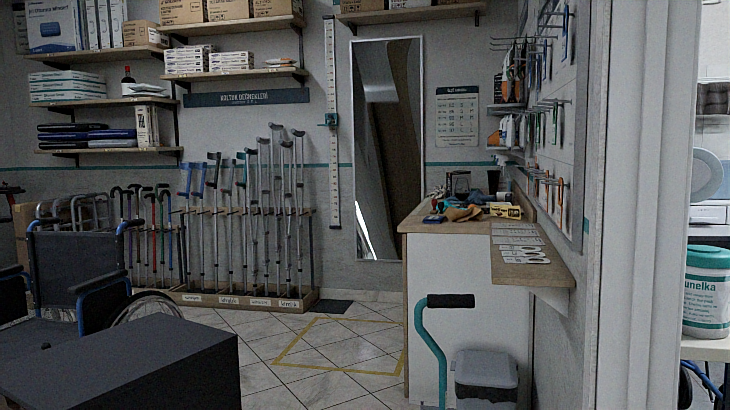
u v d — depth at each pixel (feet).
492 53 10.832
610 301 2.818
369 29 11.401
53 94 12.302
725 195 8.751
